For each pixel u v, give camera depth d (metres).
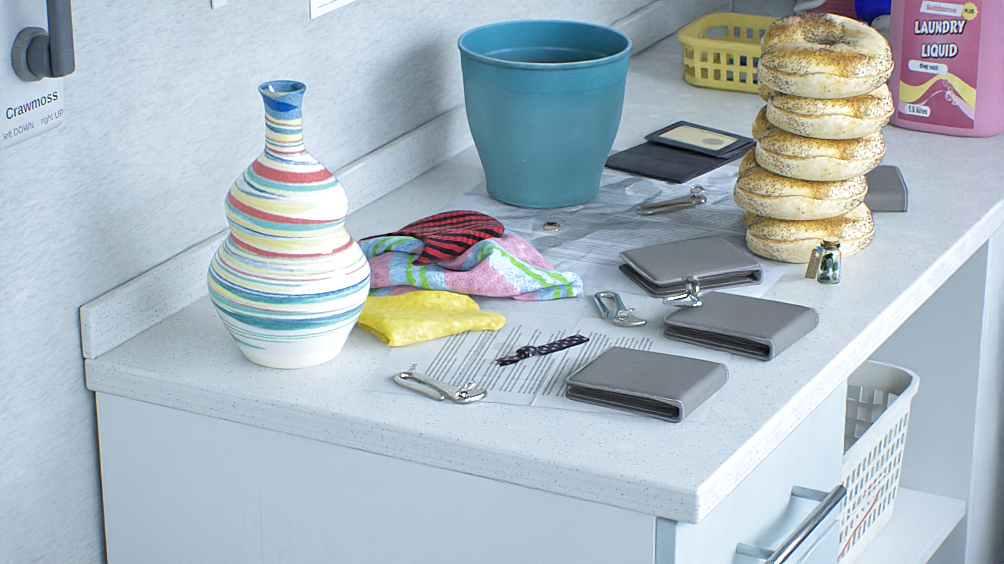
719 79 2.982
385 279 2.304
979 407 2.806
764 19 3.048
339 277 2.129
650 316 2.283
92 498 2.250
